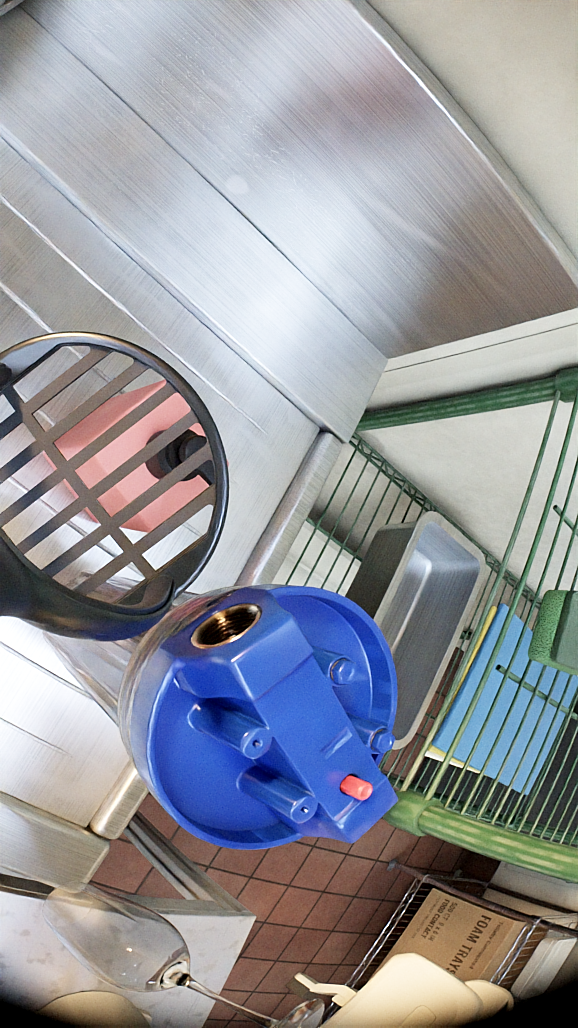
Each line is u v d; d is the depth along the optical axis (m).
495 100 0.439
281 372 0.630
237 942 0.570
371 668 0.292
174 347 0.587
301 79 0.481
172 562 0.200
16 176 0.533
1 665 0.433
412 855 1.610
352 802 0.224
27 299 0.518
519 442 0.758
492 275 0.542
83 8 0.519
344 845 1.490
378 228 0.569
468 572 0.890
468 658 0.459
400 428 0.871
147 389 0.444
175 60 0.524
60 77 0.560
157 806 1.251
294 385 0.635
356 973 1.359
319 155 0.536
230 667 0.211
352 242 0.600
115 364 0.551
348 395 0.670
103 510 0.200
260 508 0.600
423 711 0.764
